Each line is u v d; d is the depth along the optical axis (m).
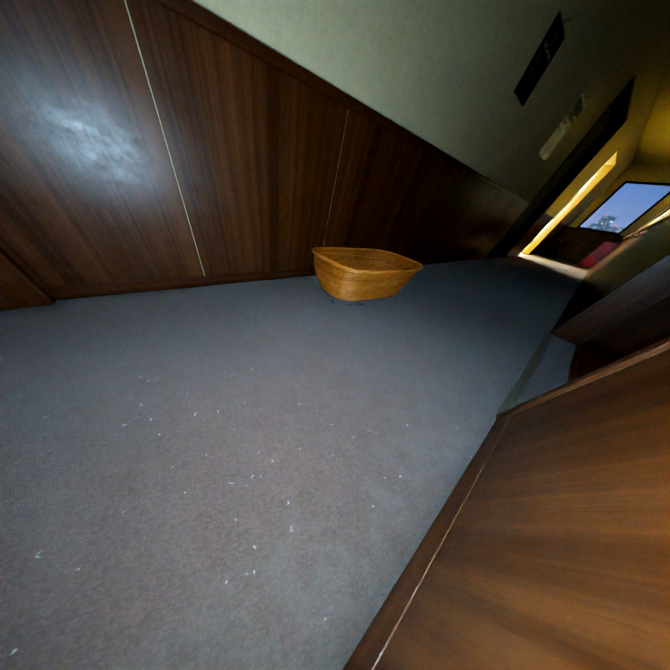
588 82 1.525
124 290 0.774
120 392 0.460
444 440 0.494
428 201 1.430
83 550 0.273
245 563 0.286
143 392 0.469
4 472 0.322
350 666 0.229
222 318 0.755
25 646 0.216
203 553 0.288
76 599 0.243
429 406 0.573
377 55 0.718
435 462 0.447
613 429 0.260
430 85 0.891
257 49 0.558
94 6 0.410
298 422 0.471
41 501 0.303
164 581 0.263
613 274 1.386
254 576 0.278
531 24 0.958
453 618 0.199
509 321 1.199
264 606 0.260
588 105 1.753
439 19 0.746
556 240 5.645
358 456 0.430
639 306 0.889
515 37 0.958
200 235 0.791
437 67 0.857
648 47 1.654
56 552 0.268
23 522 0.284
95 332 0.596
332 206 1.029
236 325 0.734
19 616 0.228
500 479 0.333
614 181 4.673
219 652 0.230
